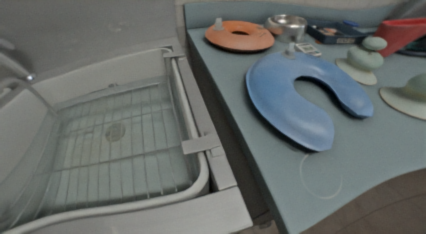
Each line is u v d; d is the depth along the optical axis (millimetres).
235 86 337
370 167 207
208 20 543
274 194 198
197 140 265
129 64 502
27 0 341
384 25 439
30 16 360
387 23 465
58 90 465
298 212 179
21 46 398
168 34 544
